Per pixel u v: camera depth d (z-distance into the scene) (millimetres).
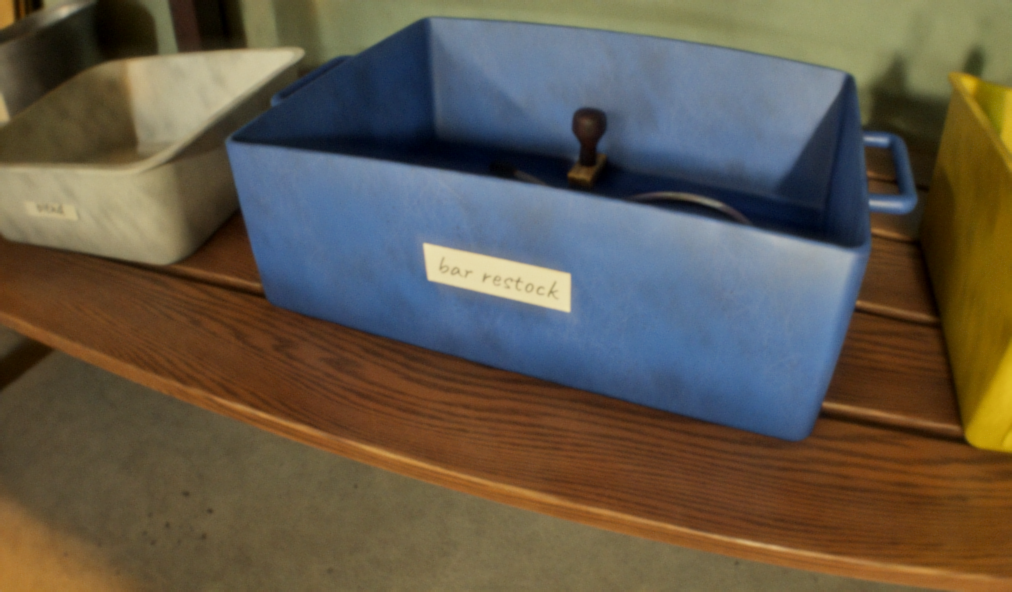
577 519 385
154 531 576
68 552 549
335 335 497
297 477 631
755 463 391
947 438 402
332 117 547
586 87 623
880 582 503
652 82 594
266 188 447
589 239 371
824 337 345
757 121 574
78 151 756
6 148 643
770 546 346
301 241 463
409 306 458
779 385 376
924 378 432
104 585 525
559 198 363
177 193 540
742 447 401
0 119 956
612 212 355
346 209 429
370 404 443
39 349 785
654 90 598
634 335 398
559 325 416
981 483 356
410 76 642
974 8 650
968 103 424
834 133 549
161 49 1129
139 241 560
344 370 468
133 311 529
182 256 577
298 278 488
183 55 729
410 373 464
